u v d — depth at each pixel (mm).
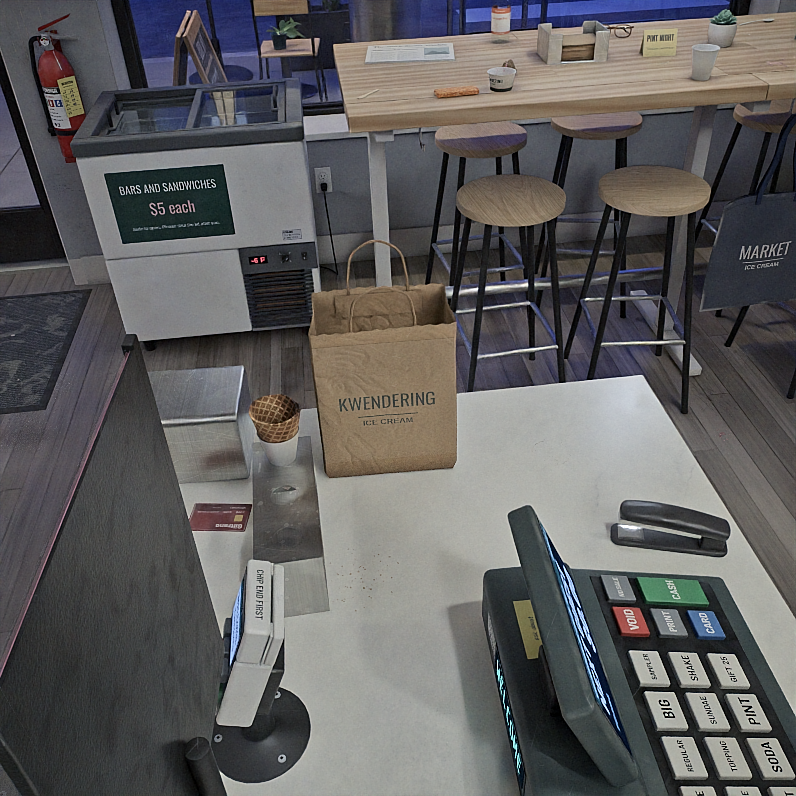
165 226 2812
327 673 926
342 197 3525
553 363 2992
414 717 878
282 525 981
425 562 1054
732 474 2478
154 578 447
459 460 1213
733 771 754
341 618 988
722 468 2501
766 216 2440
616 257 2438
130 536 411
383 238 2697
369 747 852
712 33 2460
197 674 529
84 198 3394
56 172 3315
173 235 2835
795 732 811
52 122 3094
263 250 2913
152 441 459
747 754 779
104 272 3597
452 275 2987
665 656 859
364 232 3632
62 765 314
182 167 2694
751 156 3636
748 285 2590
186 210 2786
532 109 2129
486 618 934
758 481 2449
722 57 2390
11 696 277
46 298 3532
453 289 2724
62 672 319
